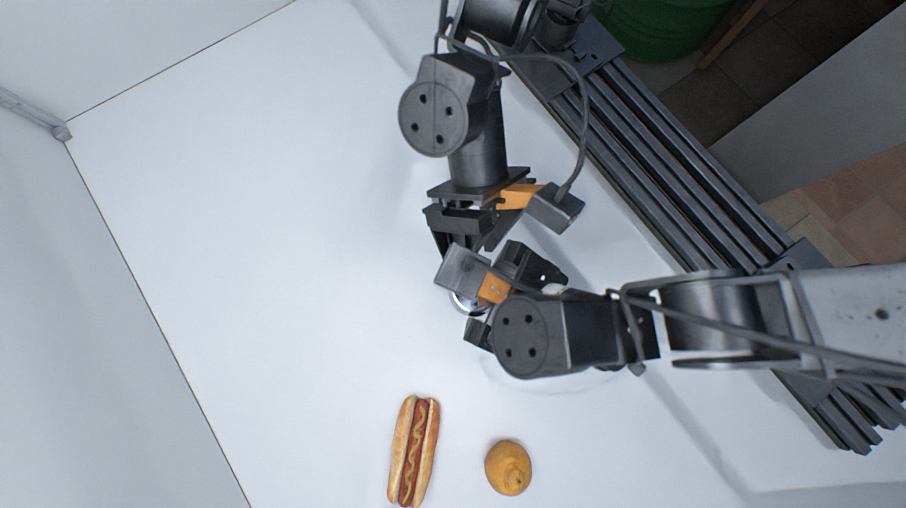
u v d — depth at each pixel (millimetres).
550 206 350
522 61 713
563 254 672
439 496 583
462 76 274
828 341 225
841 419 572
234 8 743
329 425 606
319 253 672
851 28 1860
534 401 615
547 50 706
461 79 275
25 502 344
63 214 605
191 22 718
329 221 686
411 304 651
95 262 603
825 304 230
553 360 246
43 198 589
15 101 642
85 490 393
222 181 705
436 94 285
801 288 232
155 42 710
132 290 639
